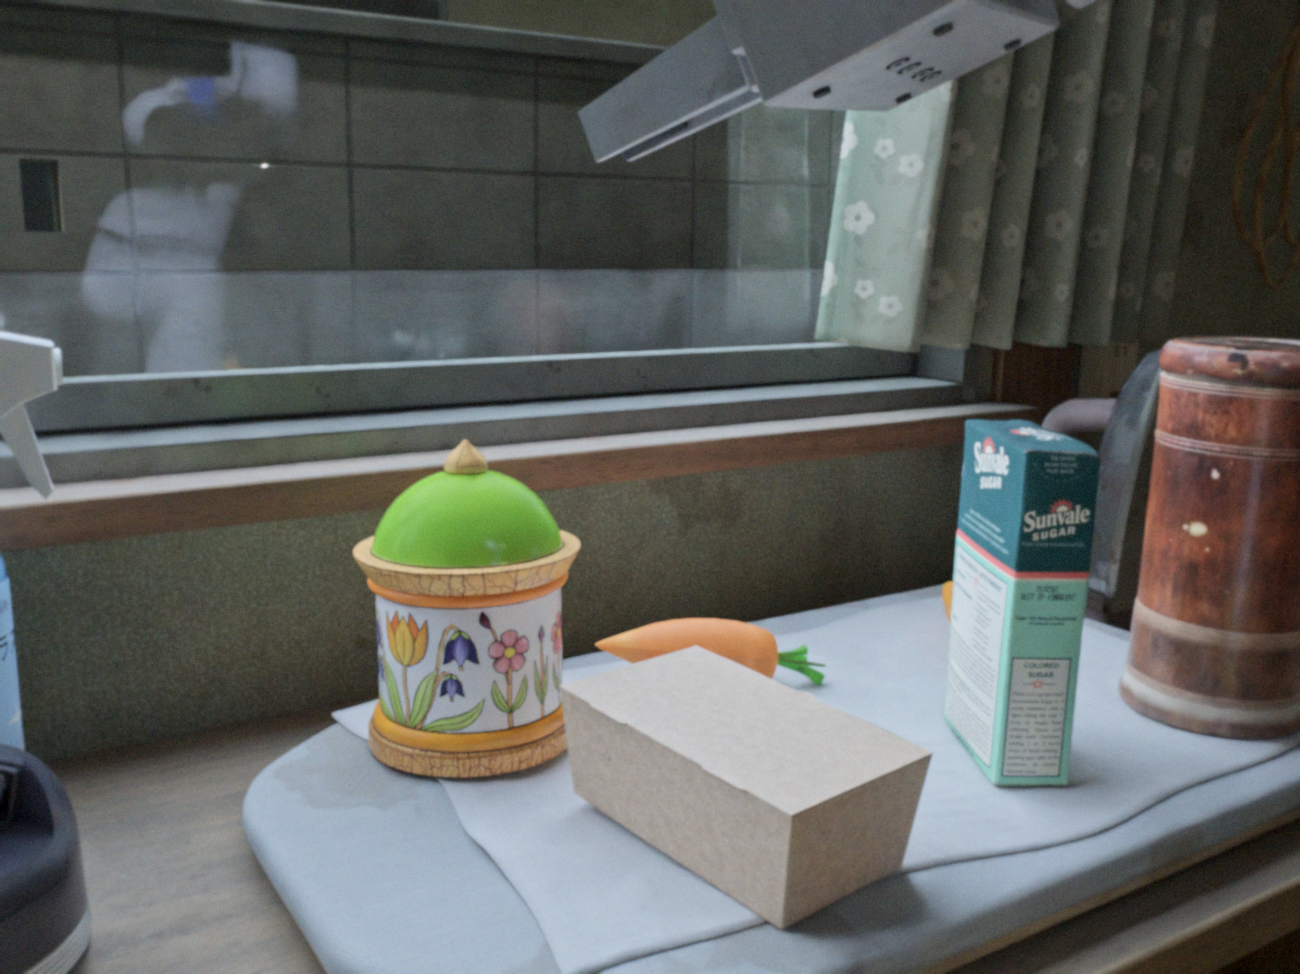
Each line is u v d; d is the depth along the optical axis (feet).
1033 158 3.161
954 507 3.623
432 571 1.920
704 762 1.634
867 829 1.639
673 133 1.556
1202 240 4.045
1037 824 1.870
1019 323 3.433
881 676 2.500
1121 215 3.304
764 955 1.527
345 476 2.411
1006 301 3.269
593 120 1.536
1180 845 1.873
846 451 3.125
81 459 2.282
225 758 2.318
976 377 3.555
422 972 1.482
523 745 2.013
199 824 2.059
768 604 3.292
